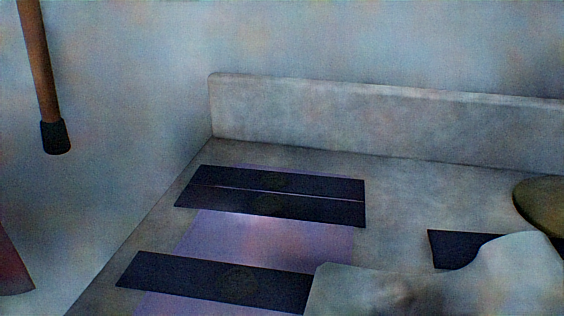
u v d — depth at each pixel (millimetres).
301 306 231
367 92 363
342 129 387
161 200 328
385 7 361
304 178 350
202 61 427
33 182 581
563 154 353
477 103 347
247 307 232
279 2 379
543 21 341
